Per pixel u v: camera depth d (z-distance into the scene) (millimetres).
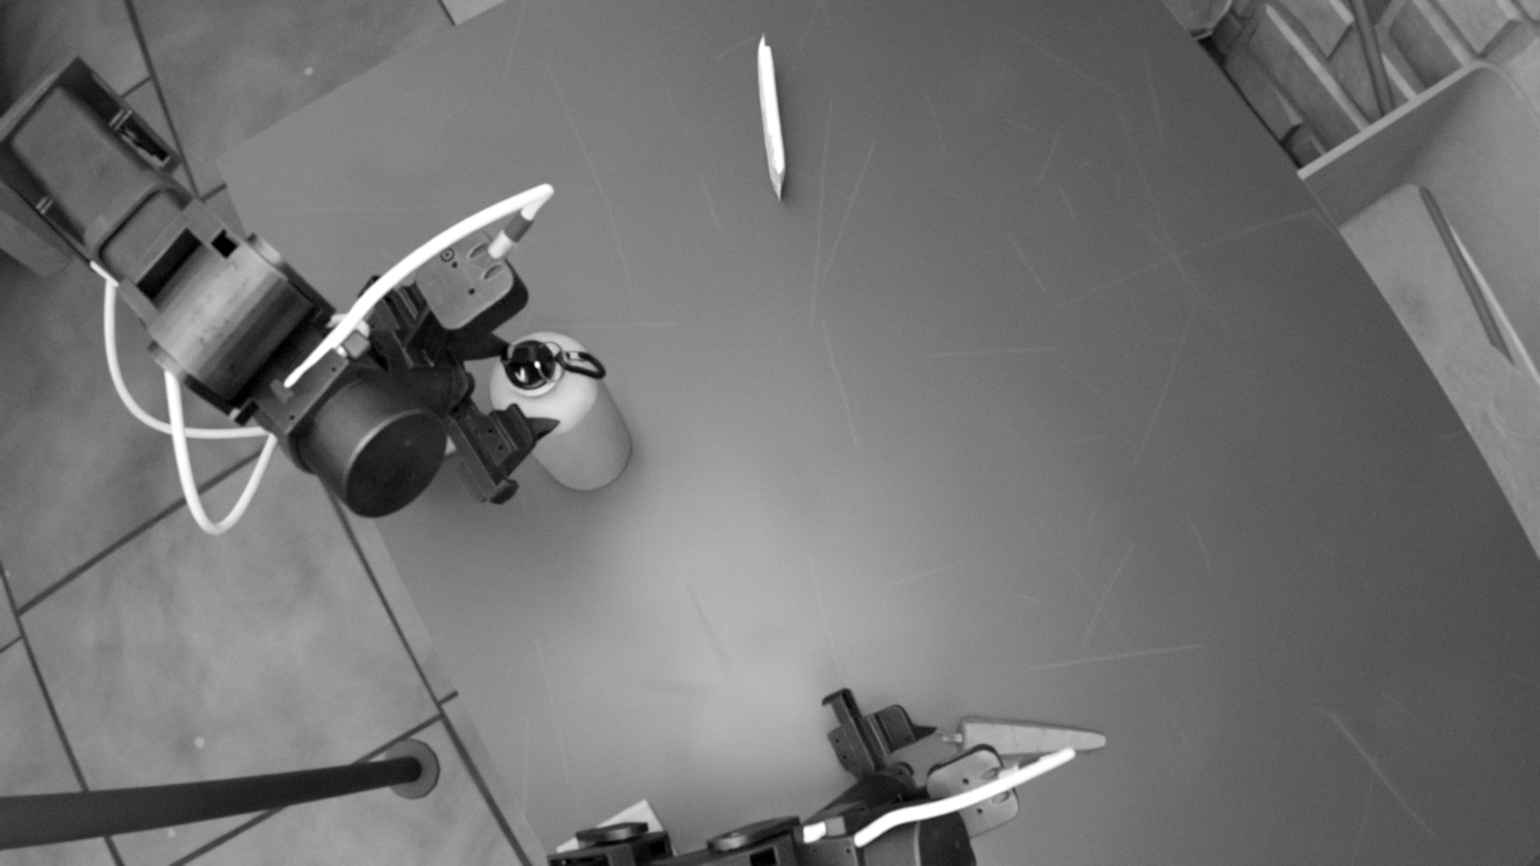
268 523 1754
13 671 1689
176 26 2015
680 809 815
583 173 947
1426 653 833
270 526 1753
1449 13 1335
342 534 1749
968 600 852
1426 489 869
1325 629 841
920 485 875
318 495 1766
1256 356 900
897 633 847
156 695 1681
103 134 507
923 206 936
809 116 959
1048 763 579
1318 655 836
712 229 932
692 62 975
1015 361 901
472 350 689
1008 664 839
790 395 895
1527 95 1281
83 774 1647
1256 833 801
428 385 582
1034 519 868
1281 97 1845
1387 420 885
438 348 572
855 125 957
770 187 942
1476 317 1439
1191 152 950
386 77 977
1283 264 922
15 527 1754
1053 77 969
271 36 1999
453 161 953
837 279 920
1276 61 1785
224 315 449
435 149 956
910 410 891
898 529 867
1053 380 896
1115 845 802
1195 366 898
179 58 1994
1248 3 1789
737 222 934
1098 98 964
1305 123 1825
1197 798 810
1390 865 789
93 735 1662
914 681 837
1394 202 1469
